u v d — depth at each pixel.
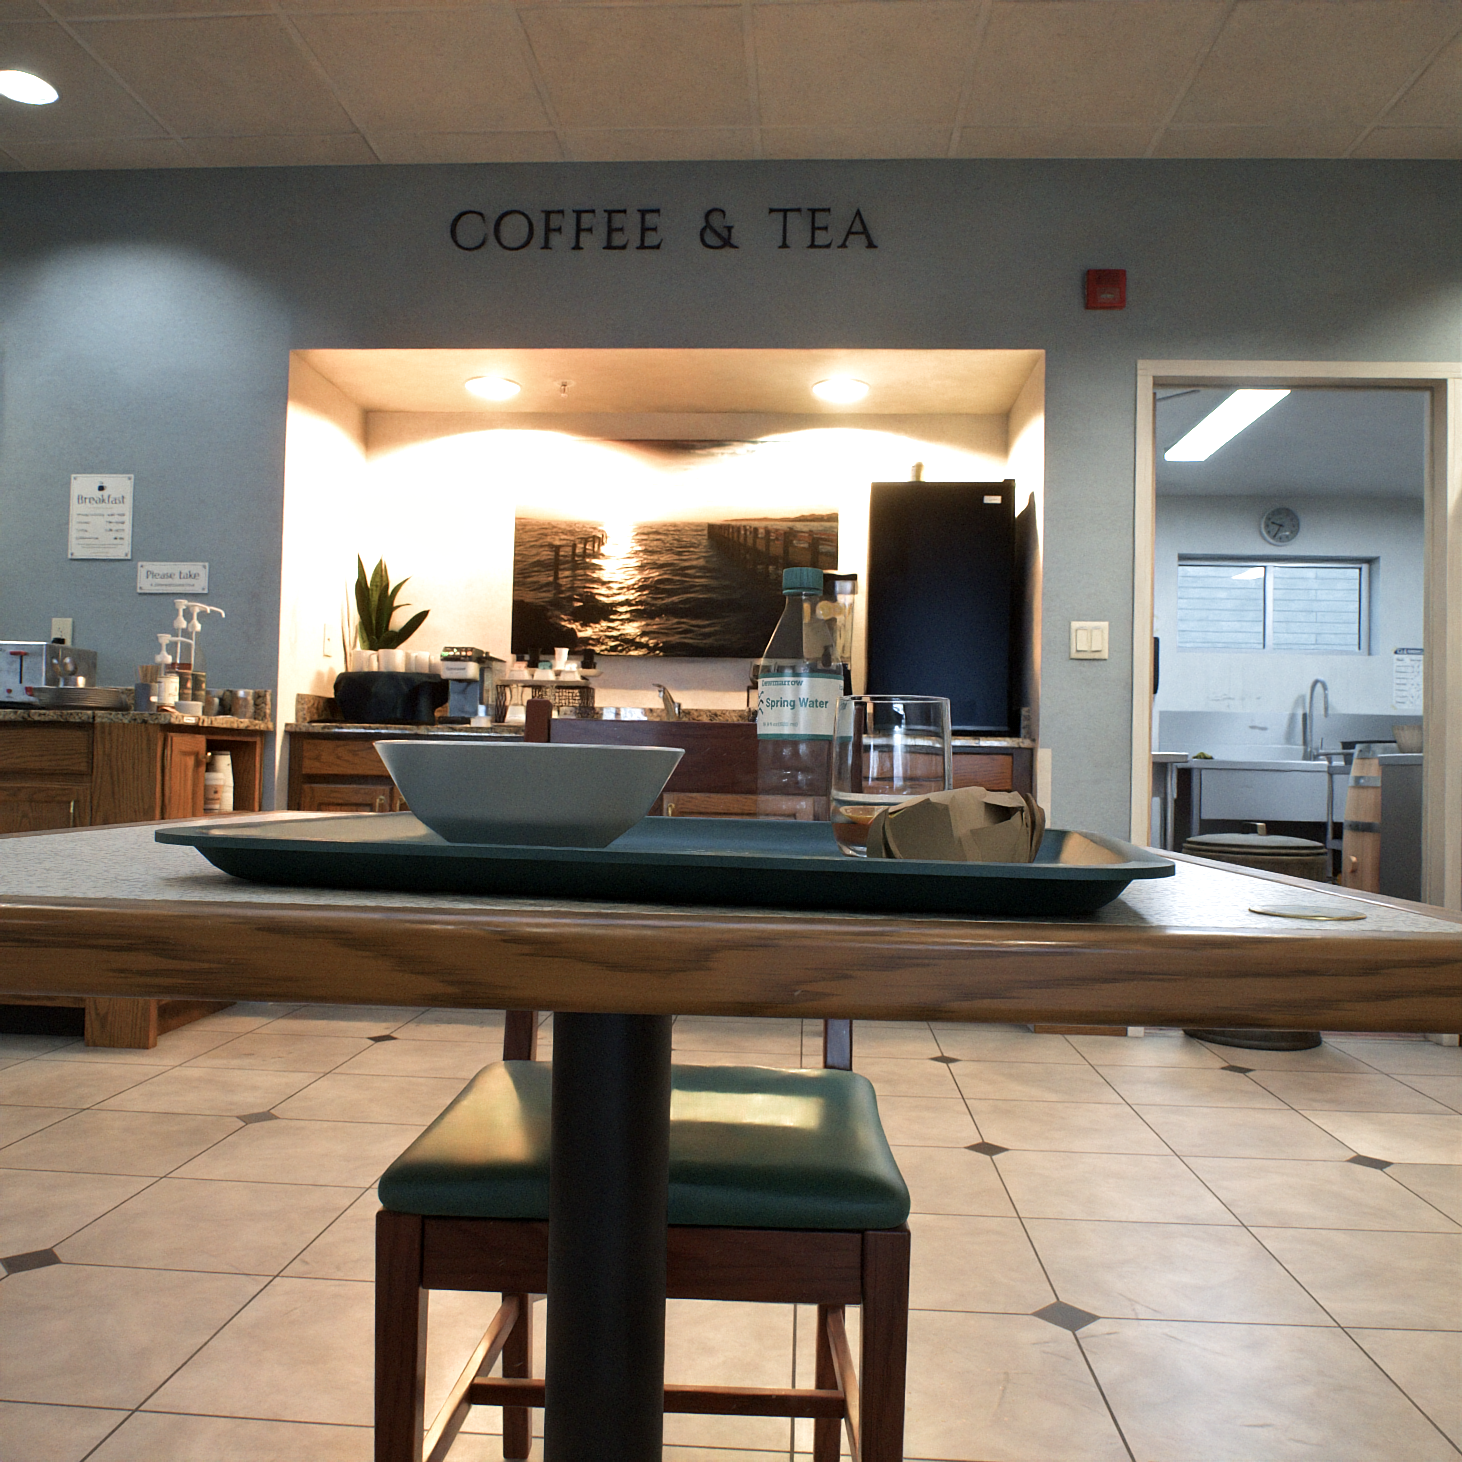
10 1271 1.848
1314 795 6.593
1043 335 3.816
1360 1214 2.230
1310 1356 1.673
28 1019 3.412
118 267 4.010
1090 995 0.397
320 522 4.248
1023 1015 0.398
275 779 3.935
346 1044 3.401
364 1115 2.726
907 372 4.064
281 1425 1.444
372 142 3.821
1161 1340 1.716
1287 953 0.396
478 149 3.845
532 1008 0.405
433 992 0.403
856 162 3.866
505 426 4.631
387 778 4.004
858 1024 3.833
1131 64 3.295
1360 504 7.256
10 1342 1.625
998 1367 1.630
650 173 3.906
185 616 3.965
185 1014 3.588
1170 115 3.555
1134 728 3.756
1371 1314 1.809
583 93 3.509
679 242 3.895
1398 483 6.881
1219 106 3.489
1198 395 5.392
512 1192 0.958
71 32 3.247
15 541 4.008
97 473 3.996
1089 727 3.777
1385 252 3.756
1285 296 3.772
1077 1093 3.054
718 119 3.637
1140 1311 1.810
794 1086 1.211
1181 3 3.025
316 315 3.963
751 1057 3.365
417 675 4.173
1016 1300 1.841
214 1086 2.931
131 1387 1.520
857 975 0.399
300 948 0.404
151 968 0.406
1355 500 7.259
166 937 0.406
